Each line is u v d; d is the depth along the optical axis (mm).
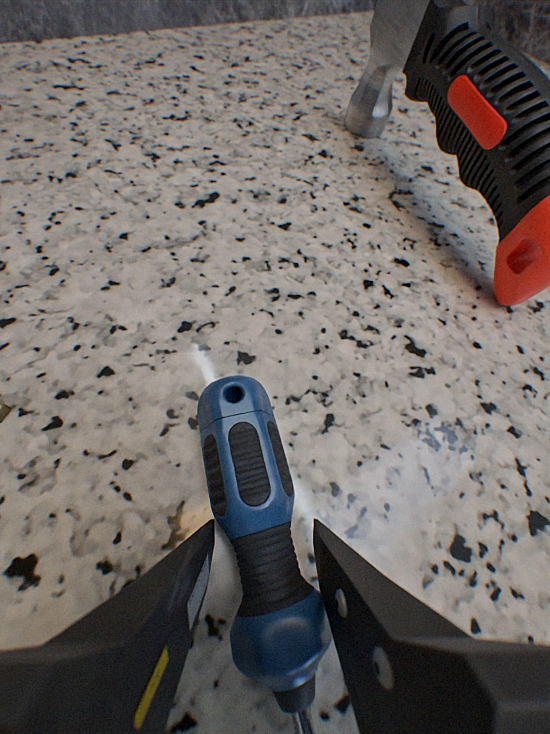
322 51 366
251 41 354
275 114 279
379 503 129
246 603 92
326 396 150
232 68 314
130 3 310
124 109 253
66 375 140
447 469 140
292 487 110
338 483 131
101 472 123
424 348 171
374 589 71
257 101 287
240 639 86
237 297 173
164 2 325
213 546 109
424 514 129
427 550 123
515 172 156
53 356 143
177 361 150
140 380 143
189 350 153
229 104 278
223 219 203
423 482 136
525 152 148
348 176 245
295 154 251
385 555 120
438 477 138
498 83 154
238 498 97
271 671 78
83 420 131
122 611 63
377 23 224
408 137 288
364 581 74
